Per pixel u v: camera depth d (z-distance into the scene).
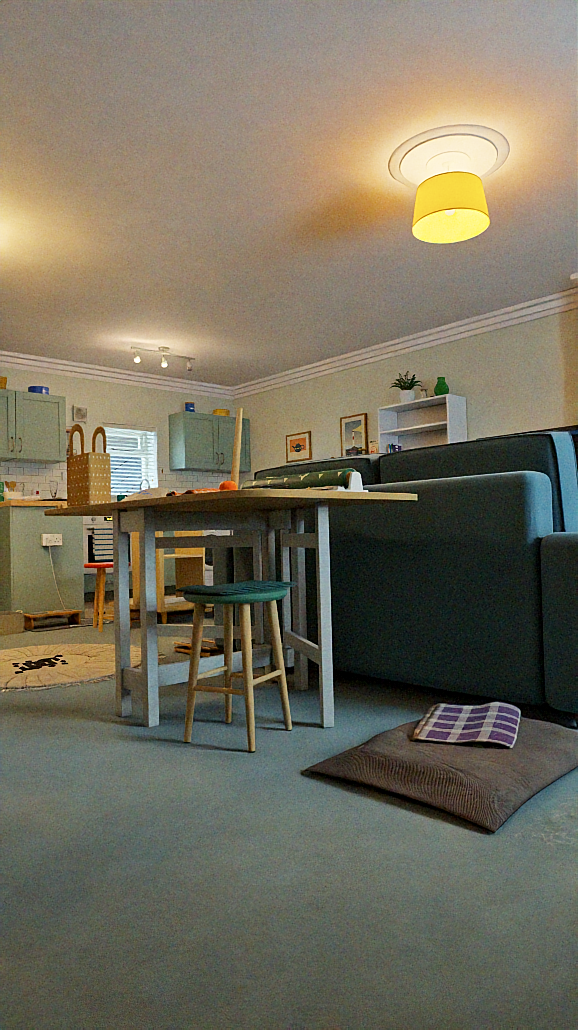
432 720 1.878
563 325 5.409
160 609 4.667
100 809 1.530
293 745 1.964
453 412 5.919
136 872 1.236
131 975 0.941
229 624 2.181
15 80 2.696
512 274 4.942
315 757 1.854
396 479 2.713
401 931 1.031
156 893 1.161
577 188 3.693
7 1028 0.840
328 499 2.022
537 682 2.096
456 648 2.298
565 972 0.921
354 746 1.940
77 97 2.817
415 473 2.643
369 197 3.747
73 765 1.835
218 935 1.033
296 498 1.915
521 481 2.128
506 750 1.643
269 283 5.005
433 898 1.122
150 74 2.689
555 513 2.262
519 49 2.596
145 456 7.938
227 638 2.184
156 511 2.350
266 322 5.930
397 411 6.582
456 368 6.152
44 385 6.928
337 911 1.091
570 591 2.006
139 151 3.233
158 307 5.462
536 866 1.217
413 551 2.433
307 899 1.130
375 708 2.352
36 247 4.267
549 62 2.673
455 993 0.886
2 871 1.249
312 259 4.585
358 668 2.630
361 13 2.397
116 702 2.343
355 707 2.373
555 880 1.166
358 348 6.850
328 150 3.271
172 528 2.391
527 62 2.671
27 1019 0.855
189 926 1.059
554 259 4.679
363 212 3.923
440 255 4.569
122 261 4.528
